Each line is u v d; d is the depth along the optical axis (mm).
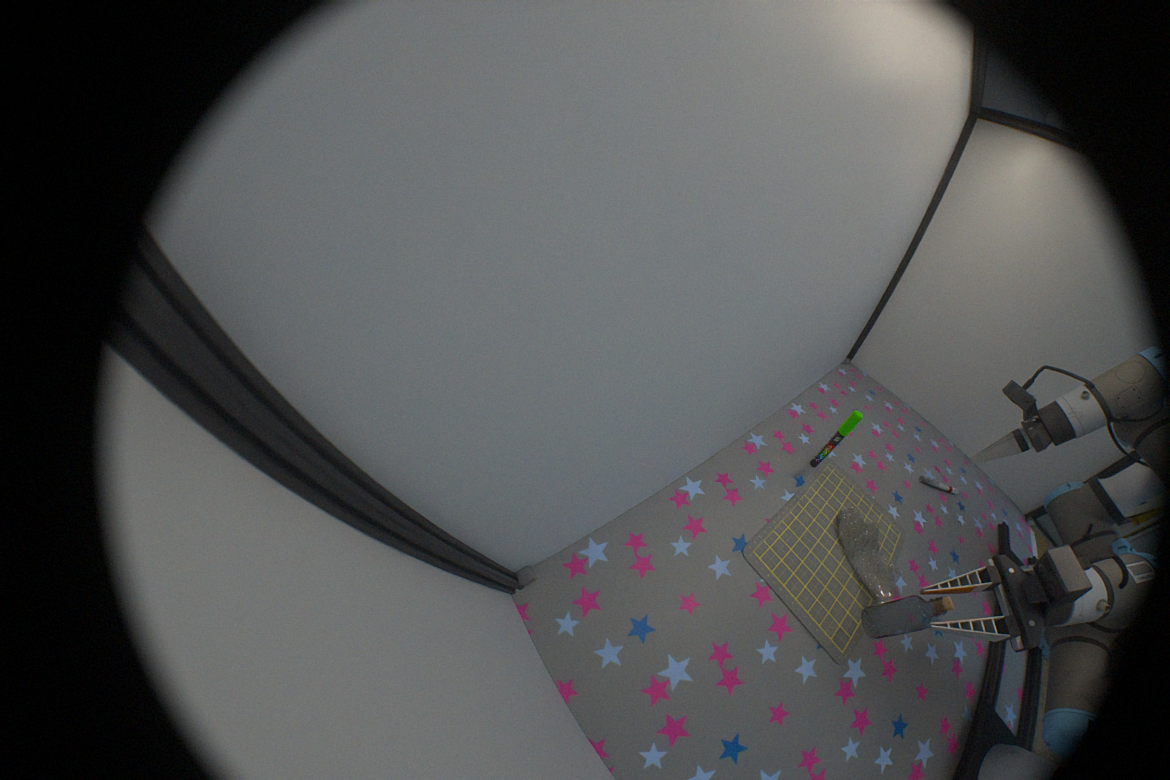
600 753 174
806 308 268
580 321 123
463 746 70
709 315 177
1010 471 356
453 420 115
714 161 91
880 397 595
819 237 182
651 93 58
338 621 57
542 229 82
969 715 130
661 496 378
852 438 476
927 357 489
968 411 432
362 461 93
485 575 203
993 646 174
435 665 93
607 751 175
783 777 147
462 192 58
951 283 361
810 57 55
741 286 174
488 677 128
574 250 95
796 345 330
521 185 66
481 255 76
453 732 71
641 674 230
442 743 62
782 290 210
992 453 214
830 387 596
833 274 250
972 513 346
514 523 211
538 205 74
